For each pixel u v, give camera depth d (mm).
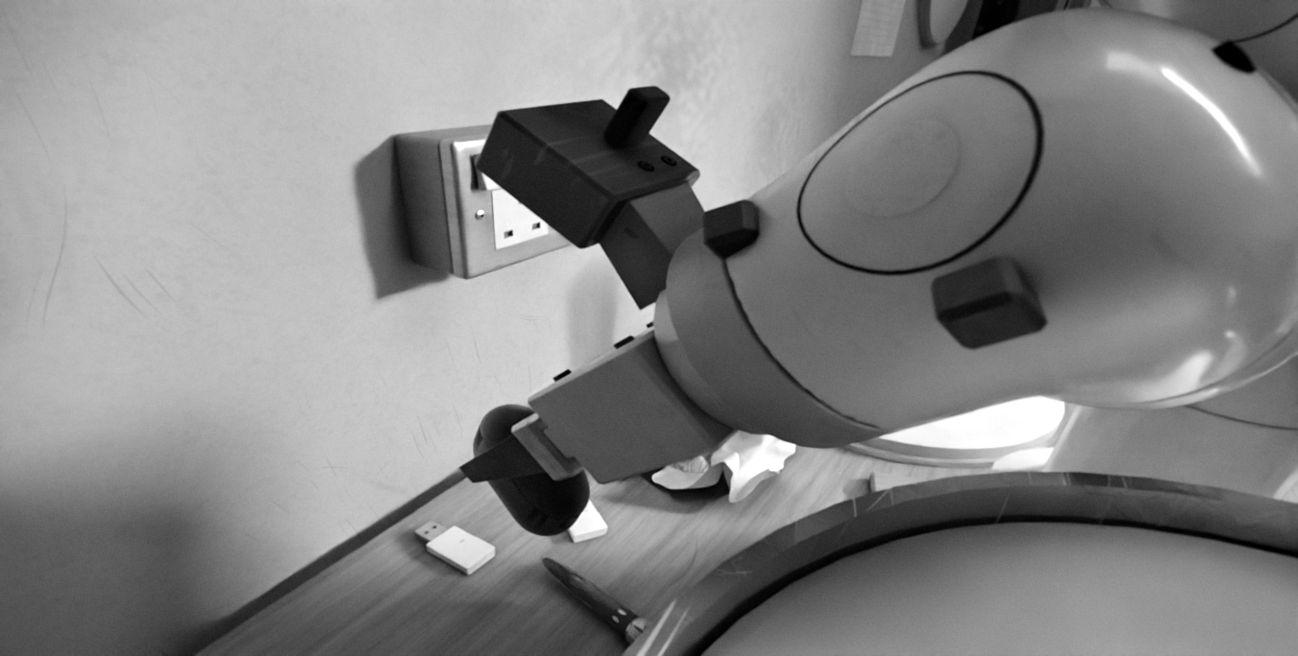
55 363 236
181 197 252
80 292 235
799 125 783
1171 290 91
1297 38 121
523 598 343
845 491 440
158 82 233
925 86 114
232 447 306
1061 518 178
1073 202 91
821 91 806
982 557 158
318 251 308
